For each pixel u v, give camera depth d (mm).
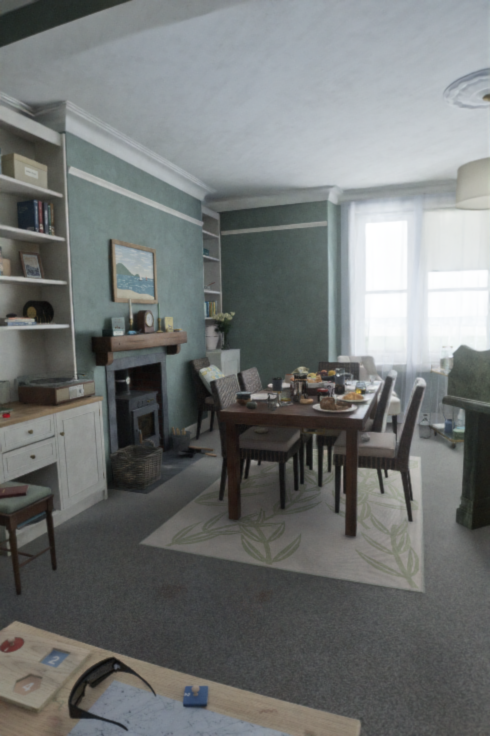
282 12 2197
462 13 2186
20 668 1029
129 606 2113
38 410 2856
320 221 5492
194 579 2338
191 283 5161
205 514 3130
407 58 2618
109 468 3815
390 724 1430
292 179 5032
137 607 2105
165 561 2522
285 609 2071
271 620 1995
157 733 870
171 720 902
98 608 2097
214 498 3412
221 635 1903
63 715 912
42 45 1963
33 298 3375
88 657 1083
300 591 2210
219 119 3449
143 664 1064
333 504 3245
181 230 4914
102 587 2271
